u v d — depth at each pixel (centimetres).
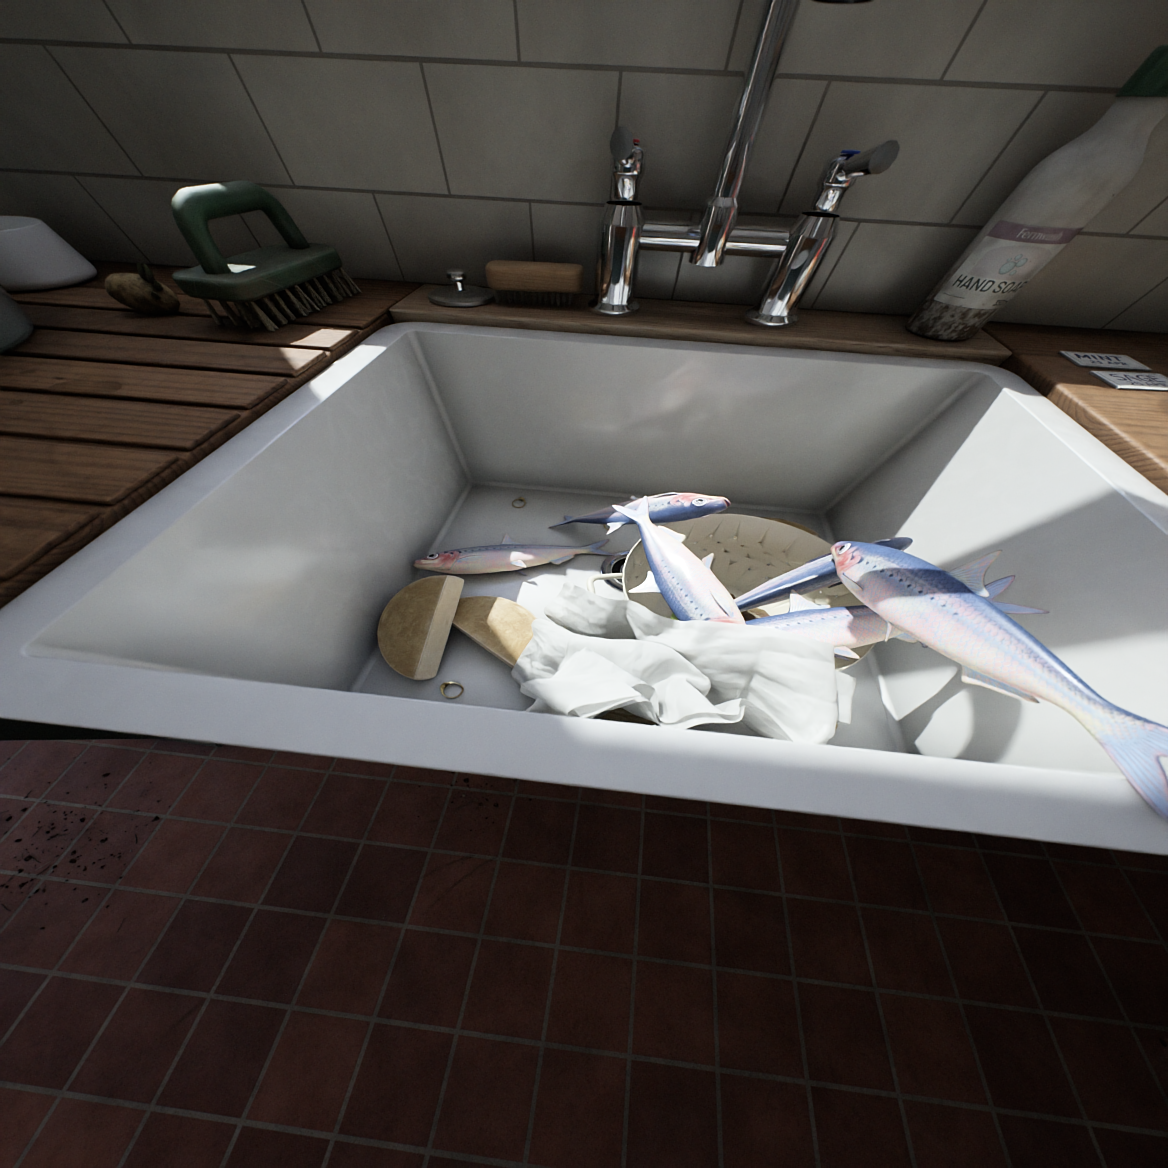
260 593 23.8
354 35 25.4
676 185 30.6
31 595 15.6
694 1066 60.3
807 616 28.0
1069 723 22.6
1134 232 30.3
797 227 28.7
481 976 65.7
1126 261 32.0
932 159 27.8
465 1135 55.7
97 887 71.5
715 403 38.0
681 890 73.8
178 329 30.4
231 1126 55.5
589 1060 60.4
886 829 81.1
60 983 63.8
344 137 30.0
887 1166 55.1
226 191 26.7
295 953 66.8
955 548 31.9
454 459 48.1
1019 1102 59.0
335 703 13.2
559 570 44.6
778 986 66.1
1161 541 20.3
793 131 27.3
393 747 12.4
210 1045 60.1
